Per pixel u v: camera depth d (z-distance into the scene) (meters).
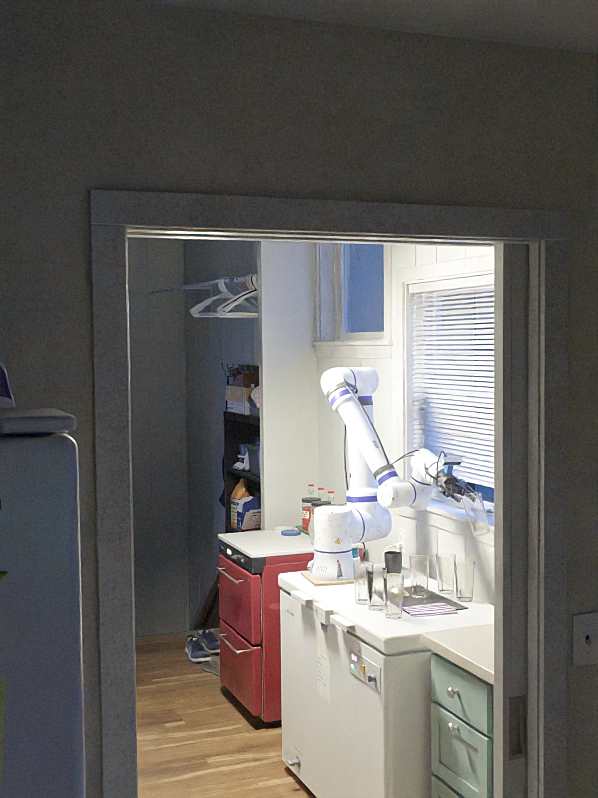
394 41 1.955
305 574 4.258
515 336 2.136
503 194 2.060
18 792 0.986
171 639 6.338
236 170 1.852
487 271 3.926
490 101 2.039
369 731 3.521
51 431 0.997
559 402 2.115
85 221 1.756
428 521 4.404
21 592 0.978
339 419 5.305
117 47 1.763
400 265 4.604
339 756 3.779
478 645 3.219
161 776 4.323
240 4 1.796
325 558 4.154
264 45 1.860
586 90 2.122
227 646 5.157
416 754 3.441
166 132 1.801
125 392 1.780
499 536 2.159
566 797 2.169
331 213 1.907
